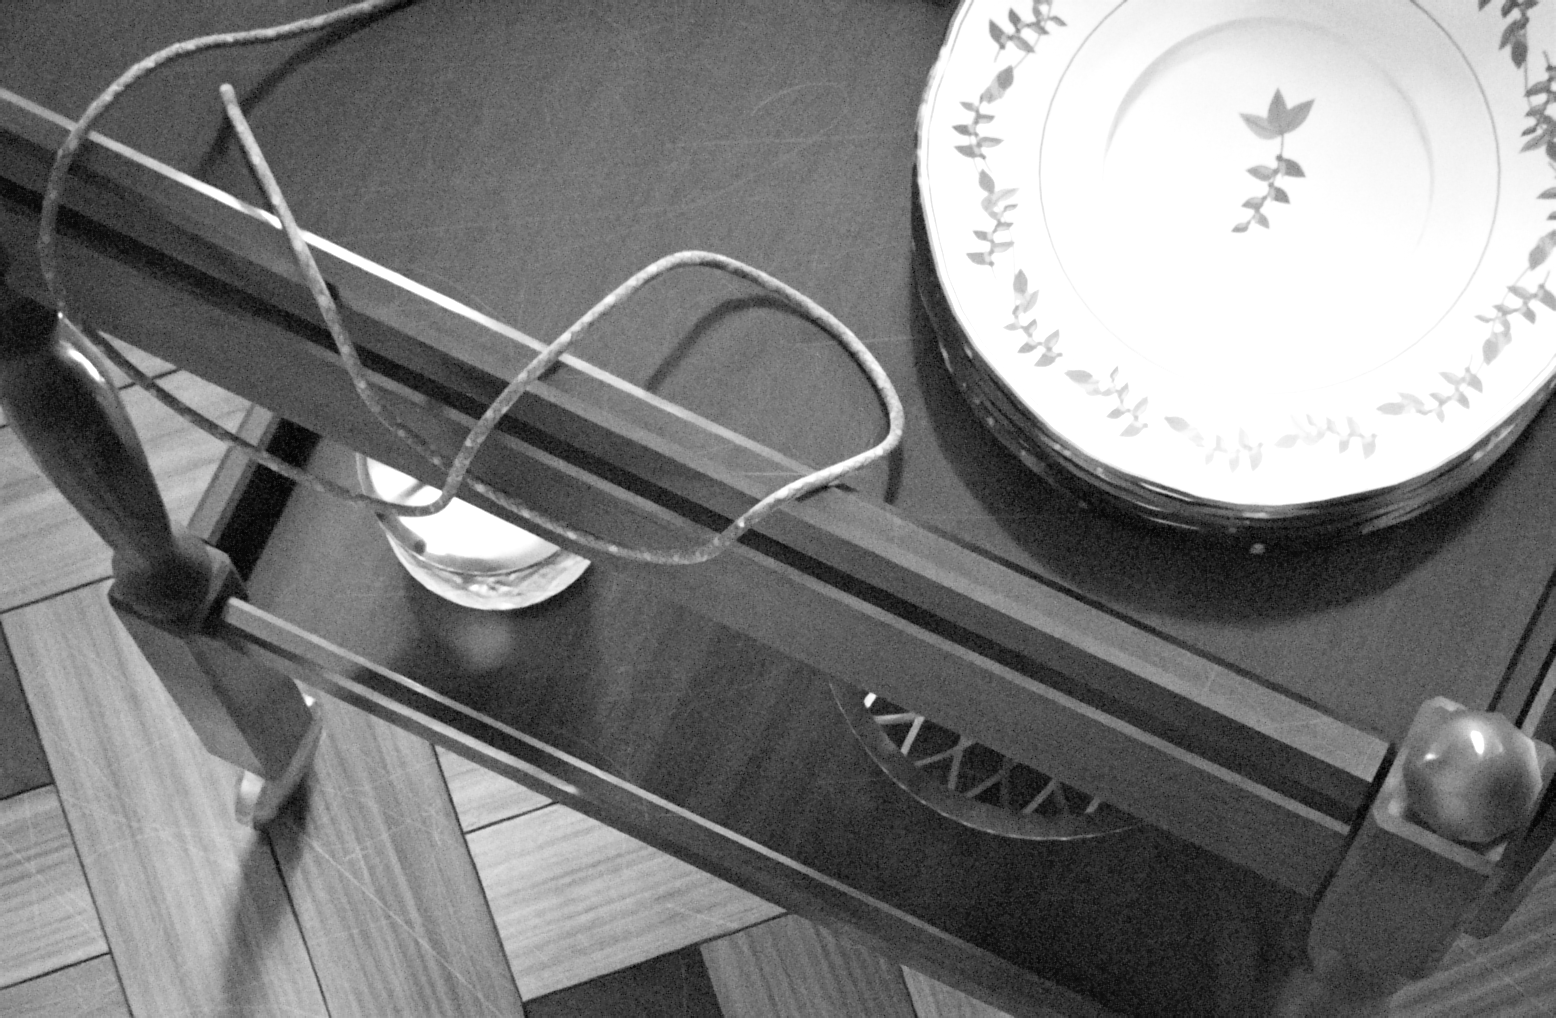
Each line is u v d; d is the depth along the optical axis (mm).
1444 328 1013
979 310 1009
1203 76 1030
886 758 1471
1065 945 1537
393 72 1075
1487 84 1023
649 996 1808
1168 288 1021
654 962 1810
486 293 1065
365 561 1560
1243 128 1027
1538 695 1829
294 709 1701
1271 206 1024
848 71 1075
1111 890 1540
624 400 1025
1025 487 1057
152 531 1424
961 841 1543
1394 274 1021
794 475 1022
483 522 1469
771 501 1018
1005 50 1022
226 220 1032
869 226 1068
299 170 1070
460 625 1556
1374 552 1054
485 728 1514
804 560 1071
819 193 1070
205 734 1695
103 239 1084
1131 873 1541
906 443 1059
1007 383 1005
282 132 1072
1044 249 1016
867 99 1073
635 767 1547
